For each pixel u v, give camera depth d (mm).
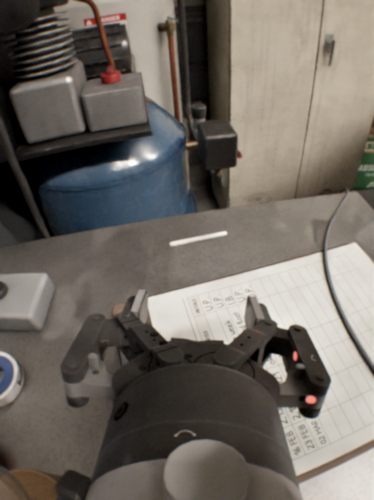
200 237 408
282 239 407
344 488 206
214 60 1321
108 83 514
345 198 456
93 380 148
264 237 411
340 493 204
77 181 613
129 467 78
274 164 1491
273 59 1114
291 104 1271
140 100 516
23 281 336
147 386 111
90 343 165
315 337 302
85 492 83
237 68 1125
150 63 975
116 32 626
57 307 349
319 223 426
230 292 346
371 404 249
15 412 263
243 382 113
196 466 60
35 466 229
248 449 83
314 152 1473
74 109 503
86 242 422
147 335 169
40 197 686
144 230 432
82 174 609
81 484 84
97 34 622
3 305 313
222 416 93
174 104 1103
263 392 116
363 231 411
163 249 405
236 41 1045
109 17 813
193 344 174
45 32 420
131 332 176
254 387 114
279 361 287
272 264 374
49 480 181
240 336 173
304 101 1267
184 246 407
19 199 798
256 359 179
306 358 163
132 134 530
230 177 1506
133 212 689
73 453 238
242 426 91
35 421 257
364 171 1860
